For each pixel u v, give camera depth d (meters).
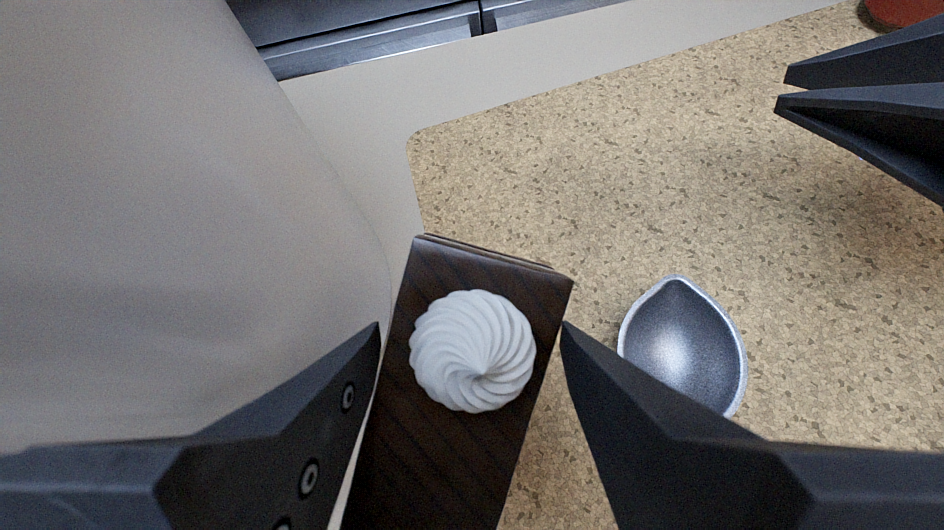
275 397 0.083
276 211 0.146
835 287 0.259
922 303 0.248
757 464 0.050
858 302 0.254
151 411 0.118
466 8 0.622
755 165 0.300
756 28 0.349
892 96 0.162
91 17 0.080
